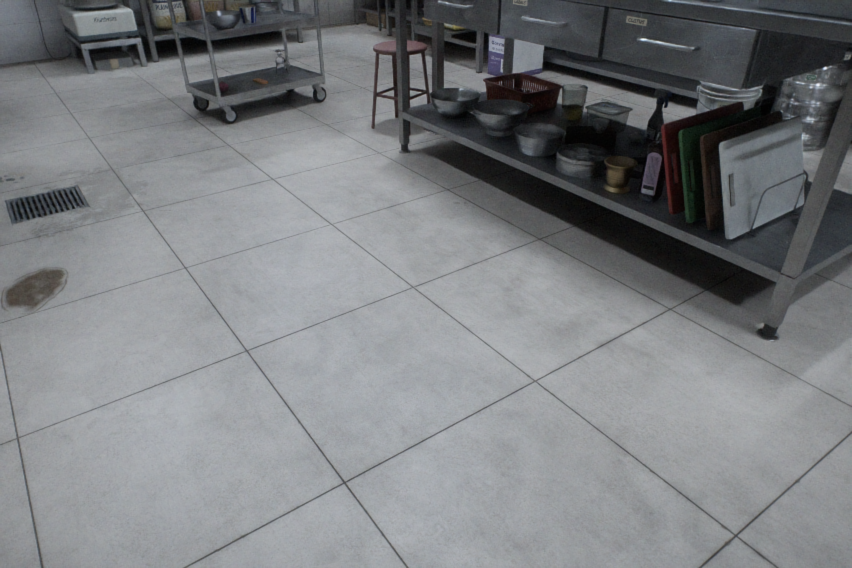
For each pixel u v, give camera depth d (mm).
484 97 3298
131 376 1722
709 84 3014
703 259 2246
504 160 2568
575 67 4448
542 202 2679
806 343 1820
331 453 1476
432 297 2049
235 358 1785
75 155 3232
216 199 2738
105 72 4803
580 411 1588
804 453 1462
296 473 1425
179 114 3836
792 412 1578
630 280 2128
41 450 1492
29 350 1826
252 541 1275
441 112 2969
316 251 2324
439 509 1337
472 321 1930
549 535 1280
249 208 2655
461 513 1328
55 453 1484
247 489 1388
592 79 4477
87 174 3004
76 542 1277
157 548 1263
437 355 1788
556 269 2195
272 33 6144
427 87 3481
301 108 3922
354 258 2276
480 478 1408
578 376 1704
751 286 2088
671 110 3811
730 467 1428
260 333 1887
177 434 1533
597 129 2535
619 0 1849
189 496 1373
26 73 4801
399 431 1535
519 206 2646
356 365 1753
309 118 3741
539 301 2023
